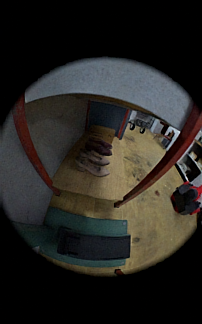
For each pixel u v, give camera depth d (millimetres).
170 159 165
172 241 302
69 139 655
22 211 169
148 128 3693
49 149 388
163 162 193
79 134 909
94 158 606
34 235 113
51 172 461
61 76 62
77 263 164
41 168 274
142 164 1045
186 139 108
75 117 616
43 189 373
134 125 2094
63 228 268
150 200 653
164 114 113
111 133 780
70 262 156
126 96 104
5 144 90
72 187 422
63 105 353
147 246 320
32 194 265
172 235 357
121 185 510
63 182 428
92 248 223
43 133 290
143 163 1070
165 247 273
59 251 161
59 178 438
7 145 100
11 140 113
